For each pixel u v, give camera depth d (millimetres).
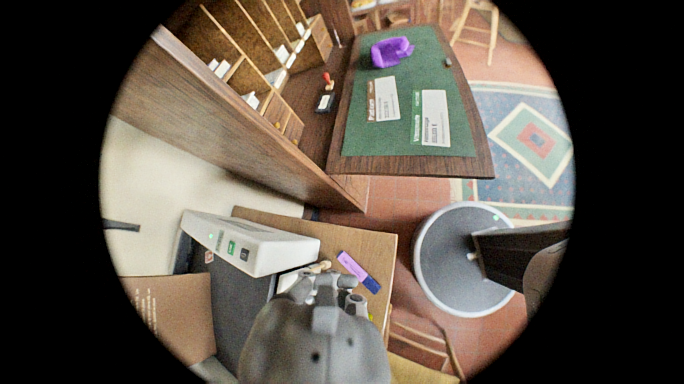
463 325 634
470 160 293
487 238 501
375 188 1143
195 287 224
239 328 199
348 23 613
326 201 815
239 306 214
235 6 240
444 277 598
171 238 346
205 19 196
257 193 673
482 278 530
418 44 480
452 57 404
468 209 657
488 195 828
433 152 330
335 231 369
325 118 528
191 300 206
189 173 401
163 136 278
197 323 194
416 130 363
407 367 385
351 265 317
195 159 416
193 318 192
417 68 437
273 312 88
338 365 57
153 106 165
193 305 204
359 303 158
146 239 281
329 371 54
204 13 184
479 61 1170
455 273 586
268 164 366
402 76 446
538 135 770
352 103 477
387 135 389
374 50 491
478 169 280
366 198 1030
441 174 309
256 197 668
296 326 76
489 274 491
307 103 602
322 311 74
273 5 365
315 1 522
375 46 485
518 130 850
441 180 985
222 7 236
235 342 191
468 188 894
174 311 170
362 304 157
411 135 364
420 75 422
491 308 464
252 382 51
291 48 442
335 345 66
